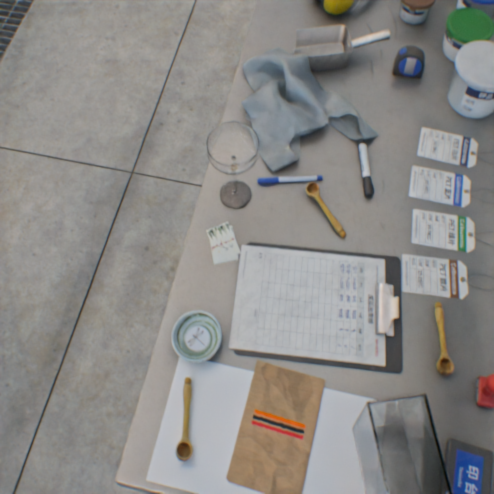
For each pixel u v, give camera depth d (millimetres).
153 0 2876
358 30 1528
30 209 2300
